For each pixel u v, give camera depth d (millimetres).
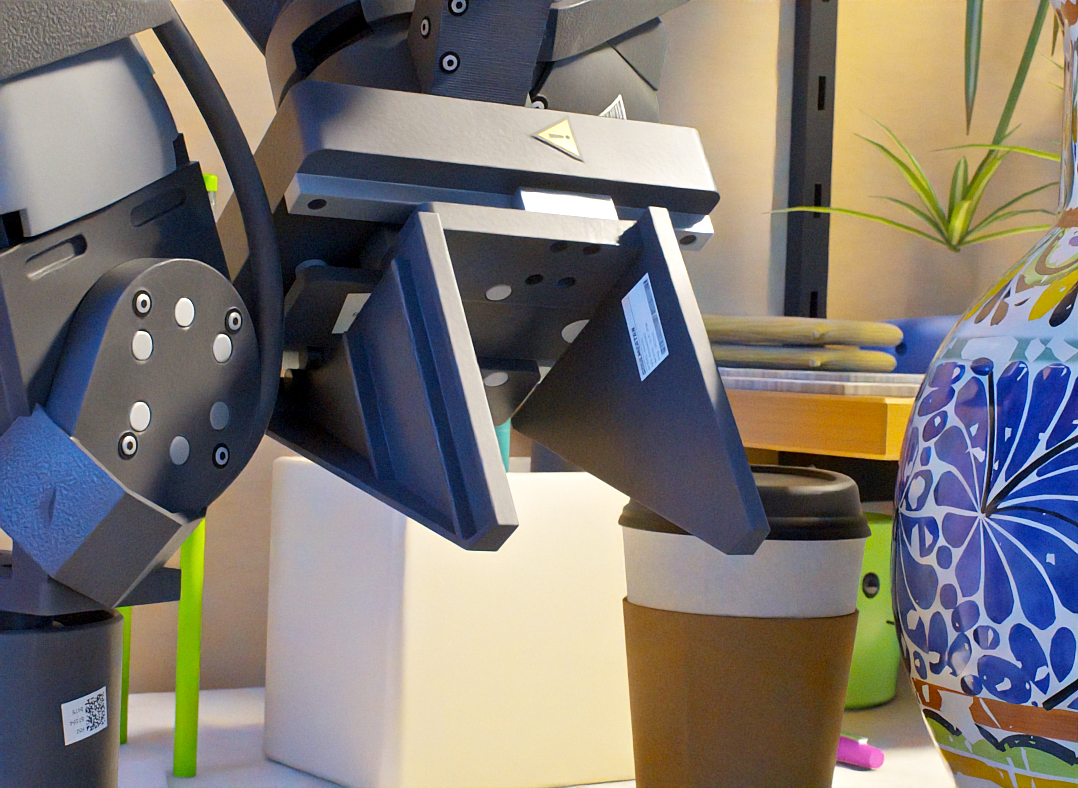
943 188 1083
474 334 496
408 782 670
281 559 724
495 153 467
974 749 500
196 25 877
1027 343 485
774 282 1031
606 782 715
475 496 420
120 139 426
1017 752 480
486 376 507
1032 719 473
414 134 460
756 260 1025
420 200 462
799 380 792
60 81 414
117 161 425
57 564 402
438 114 466
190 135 877
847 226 1052
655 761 573
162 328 428
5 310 407
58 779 420
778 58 1028
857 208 1055
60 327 418
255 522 897
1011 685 475
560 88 563
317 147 446
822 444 744
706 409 453
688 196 491
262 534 899
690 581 561
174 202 446
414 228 449
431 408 431
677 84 999
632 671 581
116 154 425
